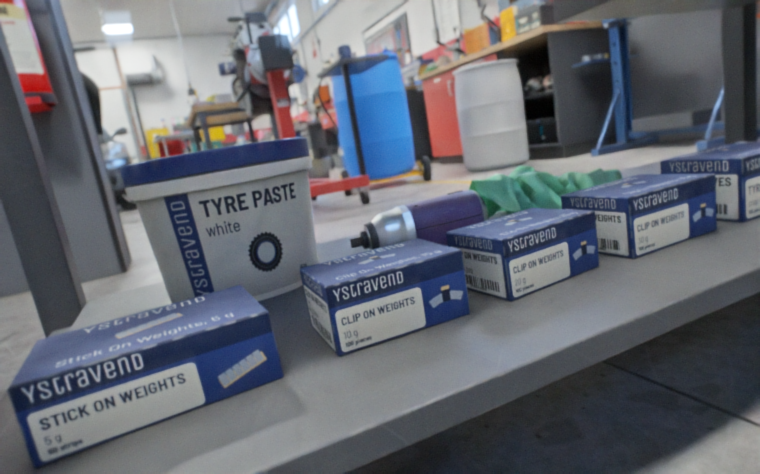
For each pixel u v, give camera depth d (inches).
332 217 96.85
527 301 16.35
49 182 26.49
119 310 24.38
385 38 263.40
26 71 61.22
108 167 242.05
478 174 133.40
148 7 418.82
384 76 132.16
